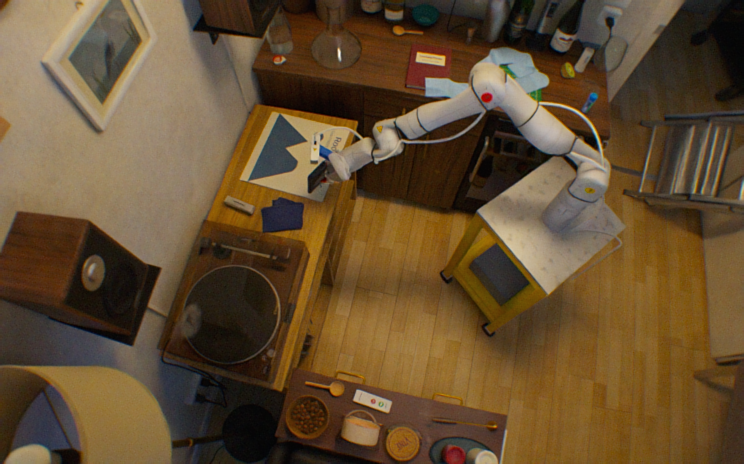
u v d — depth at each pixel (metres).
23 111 0.675
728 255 2.006
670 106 2.595
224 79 1.416
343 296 2.128
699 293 2.114
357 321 2.081
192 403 1.623
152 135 1.087
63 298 0.608
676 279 2.145
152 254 1.213
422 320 2.081
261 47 1.595
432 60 1.537
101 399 0.607
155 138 1.104
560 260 1.386
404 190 2.151
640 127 2.524
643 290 2.125
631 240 2.233
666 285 2.133
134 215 1.085
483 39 1.609
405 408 1.259
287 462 1.220
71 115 0.789
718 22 2.600
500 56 1.572
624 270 2.168
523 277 1.826
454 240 2.238
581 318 2.075
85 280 0.656
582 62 1.512
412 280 2.158
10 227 0.650
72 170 0.827
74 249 0.634
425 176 1.988
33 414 0.825
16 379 0.649
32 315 0.786
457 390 1.954
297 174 1.555
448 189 2.044
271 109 1.675
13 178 0.685
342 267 2.185
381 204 2.317
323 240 1.466
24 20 0.633
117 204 1.004
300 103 1.737
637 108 2.582
